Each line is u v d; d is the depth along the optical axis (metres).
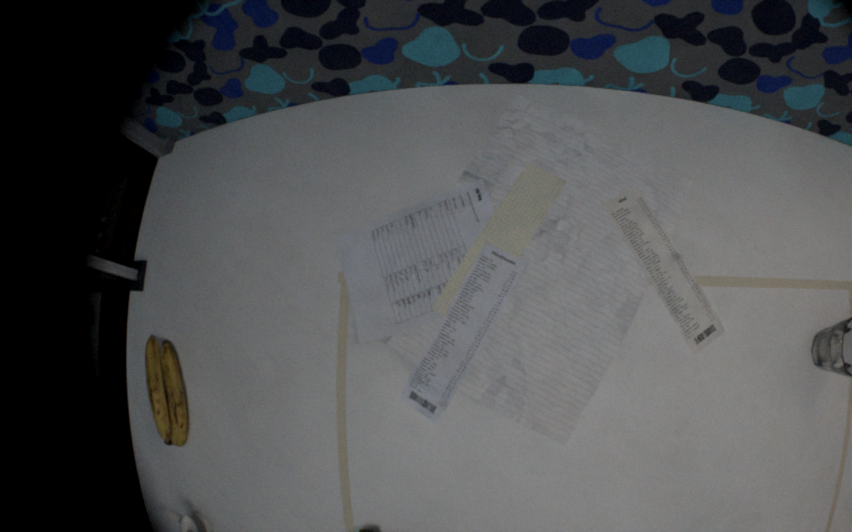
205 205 0.515
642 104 0.528
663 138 0.519
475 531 0.444
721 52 0.406
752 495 0.443
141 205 1.145
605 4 0.361
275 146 0.526
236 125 0.537
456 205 0.504
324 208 0.508
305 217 0.506
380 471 0.456
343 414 0.466
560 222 0.498
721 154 0.516
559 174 0.508
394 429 0.464
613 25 0.396
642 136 0.519
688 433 0.460
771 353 0.473
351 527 0.442
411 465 0.457
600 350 0.476
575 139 0.516
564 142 0.516
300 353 0.478
